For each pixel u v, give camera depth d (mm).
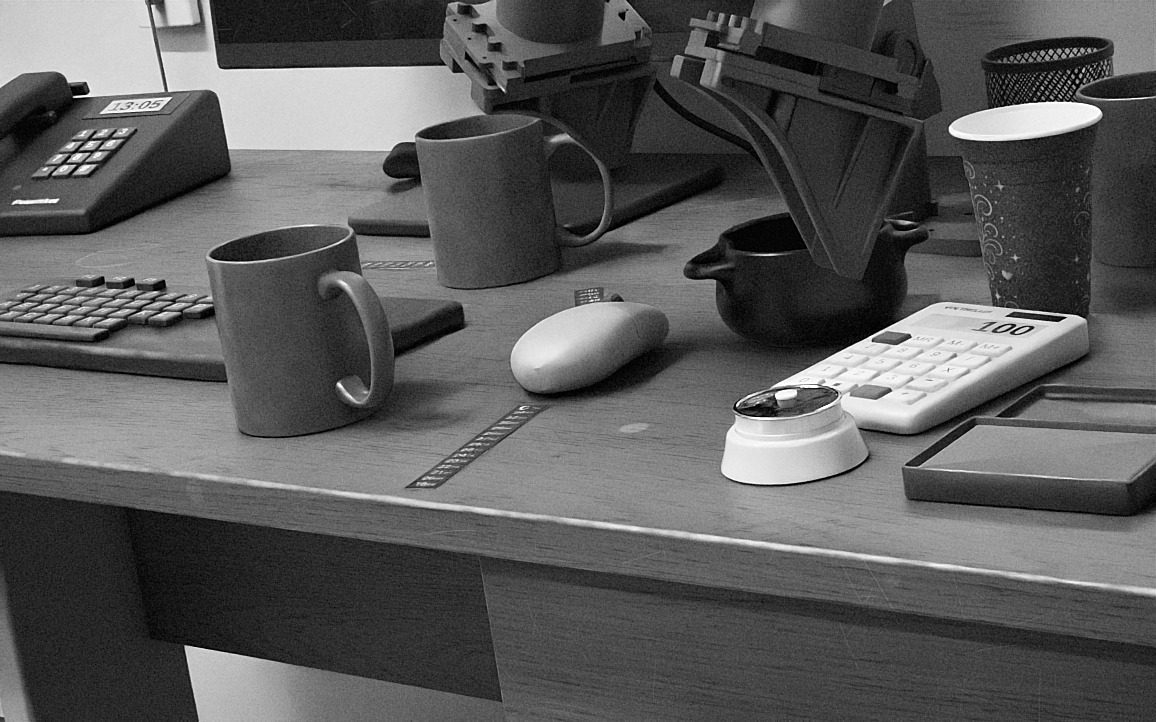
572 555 1225
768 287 1423
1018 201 1383
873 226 1219
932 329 1375
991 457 1175
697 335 1498
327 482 1329
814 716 1190
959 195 1742
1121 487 1116
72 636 2268
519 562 1276
